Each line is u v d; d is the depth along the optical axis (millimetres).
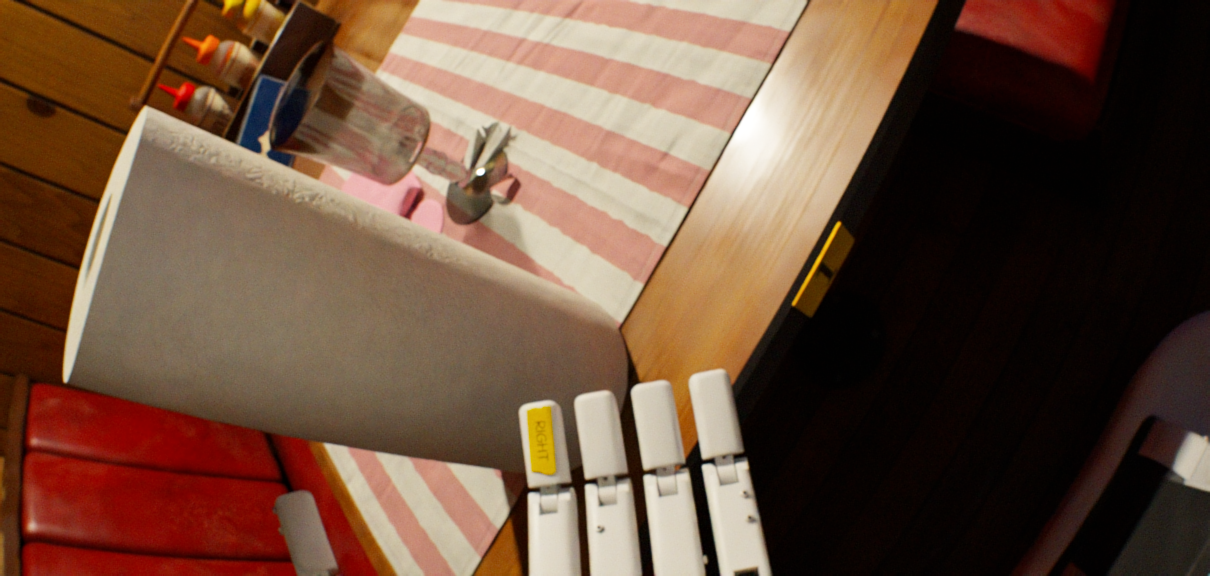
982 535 808
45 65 756
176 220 185
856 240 1080
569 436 348
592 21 489
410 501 468
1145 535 340
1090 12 487
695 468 342
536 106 501
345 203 259
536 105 501
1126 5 487
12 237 828
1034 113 554
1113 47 491
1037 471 780
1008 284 885
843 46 341
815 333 907
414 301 264
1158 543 311
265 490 1113
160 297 182
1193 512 282
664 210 390
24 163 798
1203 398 395
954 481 863
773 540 1025
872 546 915
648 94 427
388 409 265
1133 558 339
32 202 836
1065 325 807
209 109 845
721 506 197
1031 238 874
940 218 988
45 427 849
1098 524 423
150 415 1093
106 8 792
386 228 270
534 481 216
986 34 566
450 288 283
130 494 871
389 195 598
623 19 466
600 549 196
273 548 984
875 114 318
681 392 351
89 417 960
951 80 622
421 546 447
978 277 922
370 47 779
